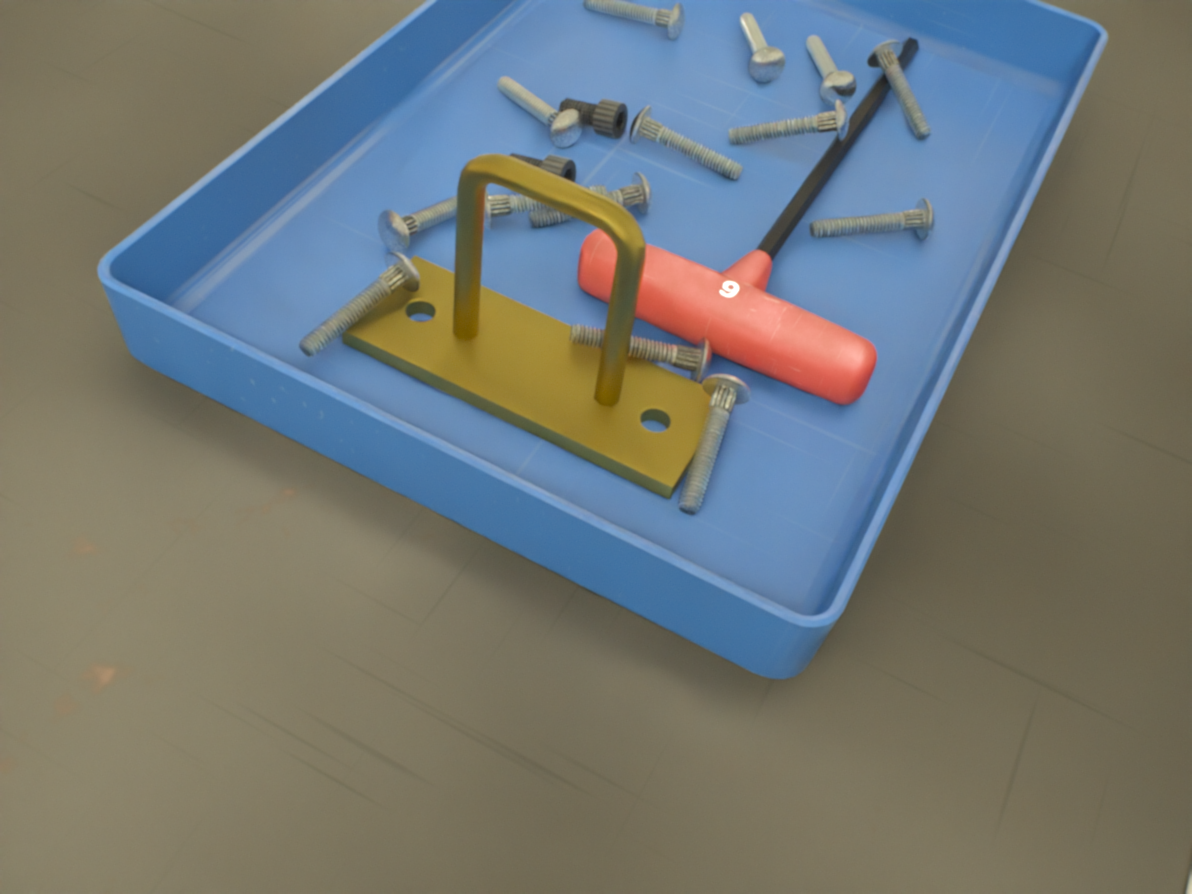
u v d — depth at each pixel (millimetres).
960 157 460
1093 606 338
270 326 367
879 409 372
